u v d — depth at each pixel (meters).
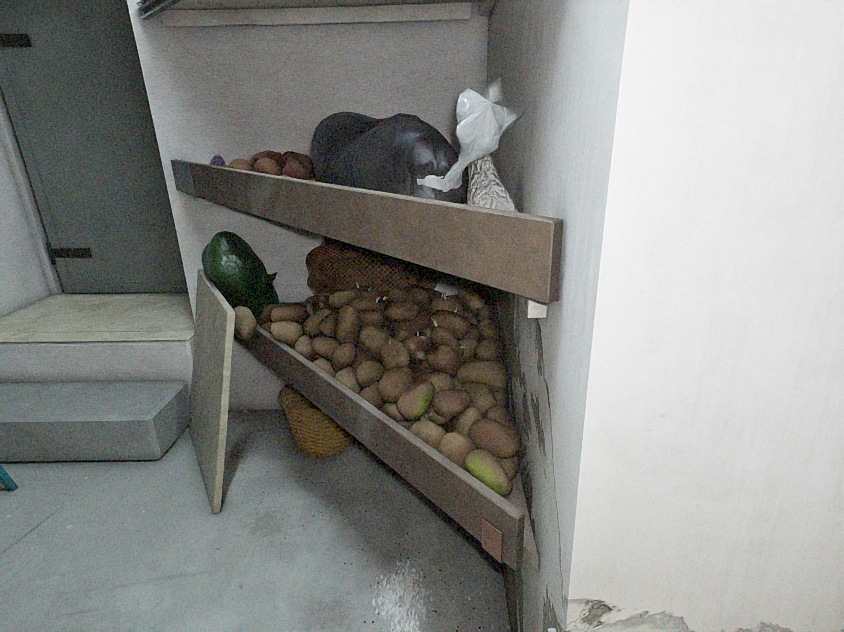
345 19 1.483
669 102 0.396
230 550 1.340
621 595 0.573
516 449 0.870
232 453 1.728
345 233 0.909
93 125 2.056
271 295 1.633
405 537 1.362
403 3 1.455
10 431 1.670
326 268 1.589
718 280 0.443
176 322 1.957
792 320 0.454
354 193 0.854
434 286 1.641
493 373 1.051
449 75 1.548
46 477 1.646
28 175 2.168
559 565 0.619
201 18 1.497
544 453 0.699
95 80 1.998
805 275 0.440
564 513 0.588
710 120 0.399
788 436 0.495
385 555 1.308
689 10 0.375
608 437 0.503
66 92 2.017
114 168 2.112
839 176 0.411
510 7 1.011
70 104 2.032
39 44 1.963
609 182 0.418
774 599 0.566
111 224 2.194
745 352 0.466
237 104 1.598
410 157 0.833
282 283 1.800
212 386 1.478
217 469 1.424
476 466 0.821
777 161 0.408
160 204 2.156
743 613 0.575
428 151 0.825
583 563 0.559
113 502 1.526
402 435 0.917
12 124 2.099
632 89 0.393
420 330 1.307
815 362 0.467
